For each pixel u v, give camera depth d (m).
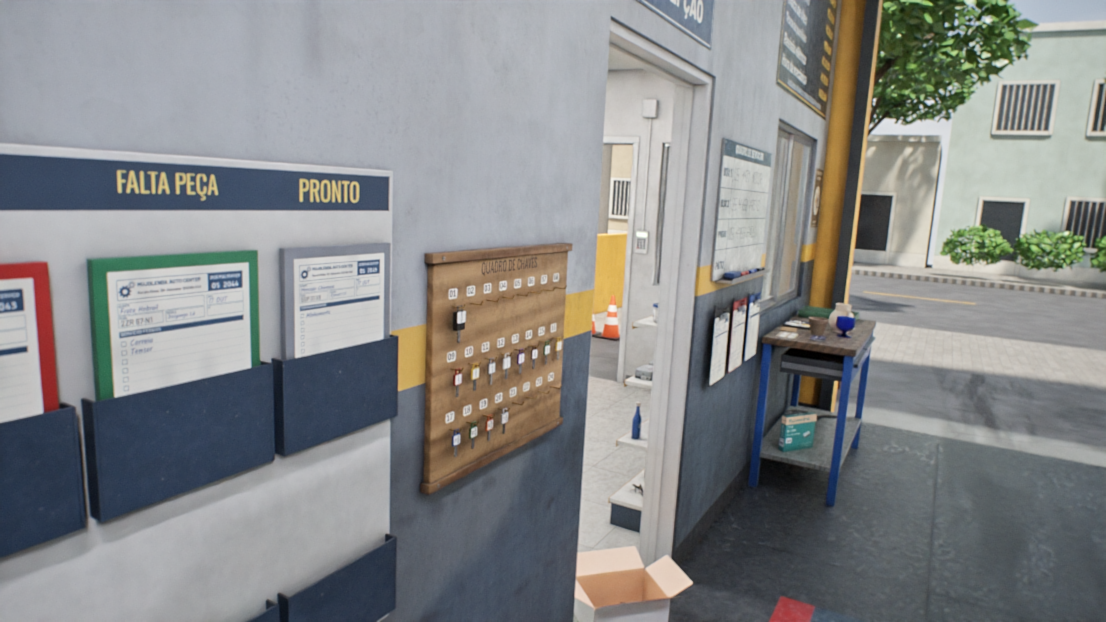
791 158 4.256
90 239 0.794
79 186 0.775
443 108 1.324
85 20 0.768
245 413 0.980
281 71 1.002
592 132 1.864
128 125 0.825
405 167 1.254
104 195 0.800
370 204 1.174
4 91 0.710
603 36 1.848
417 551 1.431
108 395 0.818
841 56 4.979
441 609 1.533
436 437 1.408
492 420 1.545
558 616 2.073
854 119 4.895
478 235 1.475
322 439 1.113
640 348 6.064
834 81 5.024
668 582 2.684
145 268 0.838
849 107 4.996
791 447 4.043
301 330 1.059
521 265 1.605
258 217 0.987
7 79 0.711
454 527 1.537
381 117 1.187
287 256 1.019
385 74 1.181
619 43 2.062
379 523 1.299
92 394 0.817
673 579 2.688
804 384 5.398
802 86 4.087
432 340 1.359
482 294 1.485
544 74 1.619
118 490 0.833
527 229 1.642
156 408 0.863
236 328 0.959
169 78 0.861
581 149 1.823
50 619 0.805
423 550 1.448
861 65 4.828
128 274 0.820
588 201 1.895
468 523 1.584
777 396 4.656
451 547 1.537
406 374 1.330
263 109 0.984
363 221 1.166
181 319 0.887
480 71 1.408
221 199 0.932
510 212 1.570
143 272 0.836
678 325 2.873
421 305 1.343
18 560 0.767
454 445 1.432
